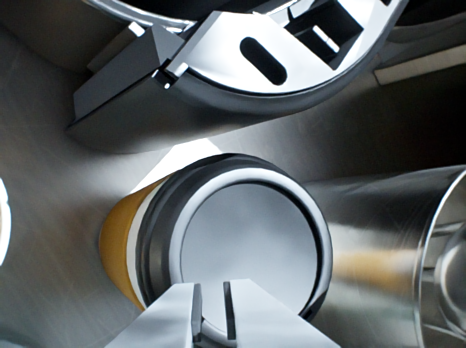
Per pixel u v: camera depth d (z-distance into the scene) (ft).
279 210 0.628
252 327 0.398
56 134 0.873
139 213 0.650
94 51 0.735
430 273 0.658
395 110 1.165
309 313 0.647
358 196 0.821
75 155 0.884
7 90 0.843
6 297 0.823
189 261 0.582
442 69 0.997
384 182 0.811
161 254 0.571
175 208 0.580
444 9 0.843
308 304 0.624
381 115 1.148
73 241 0.875
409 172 0.813
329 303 0.791
